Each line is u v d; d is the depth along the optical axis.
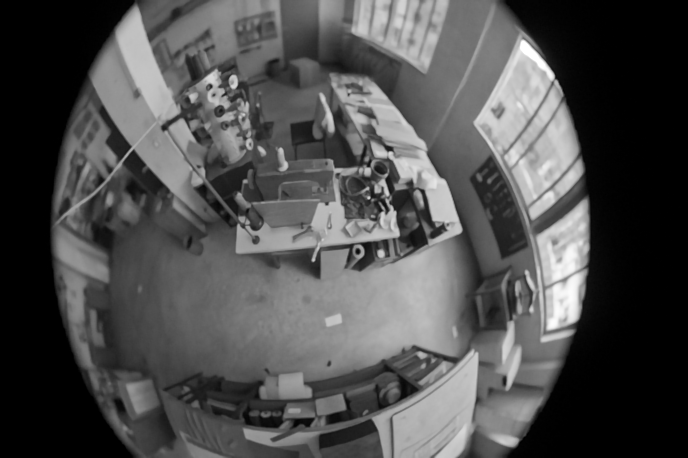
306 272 1.696
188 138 1.024
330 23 2.297
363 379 1.214
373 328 1.503
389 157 1.253
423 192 1.147
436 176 1.253
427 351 1.111
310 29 2.548
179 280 1.565
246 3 1.310
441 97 1.423
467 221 1.799
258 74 3.301
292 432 0.493
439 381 0.571
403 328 1.490
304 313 1.553
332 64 3.728
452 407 0.454
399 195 1.268
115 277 1.331
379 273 1.704
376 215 1.070
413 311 1.551
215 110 0.647
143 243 1.686
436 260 1.754
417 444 0.378
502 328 0.816
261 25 1.987
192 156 1.040
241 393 1.096
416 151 1.281
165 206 1.109
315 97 2.849
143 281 1.466
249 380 1.254
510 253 1.001
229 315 1.494
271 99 2.843
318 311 1.564
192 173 1.119
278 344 1.430
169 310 1.403
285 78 3.271
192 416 0.413
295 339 1.457
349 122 2.036
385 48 1.936
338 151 2.278
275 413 0.822
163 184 1.221
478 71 0.685
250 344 1.406
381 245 1.269
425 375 0.774
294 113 2.618
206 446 0.315
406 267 1.726
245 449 0.391
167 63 1.406
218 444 0.353
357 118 1.460
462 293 1.587
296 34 2.597
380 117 1.428
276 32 2.309
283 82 3.170
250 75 3.219
